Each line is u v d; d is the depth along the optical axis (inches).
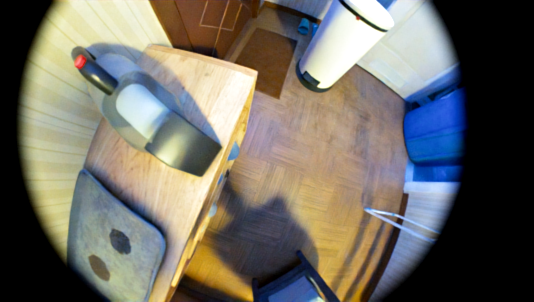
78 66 3.65
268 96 34.07
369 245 23.15
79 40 5.03
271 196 27.91
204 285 21.12
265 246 24.68
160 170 8.25
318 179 28.88
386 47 26.58
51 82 4.17
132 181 7.93
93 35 5.85
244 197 27.79
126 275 5.53
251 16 42.00
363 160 30.00
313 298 13.18
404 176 28.29
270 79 35.11
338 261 22.61
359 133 32.00
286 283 17.40
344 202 27.19
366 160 29.99
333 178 28.89
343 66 24.75
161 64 10.50
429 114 22.39
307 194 27.98
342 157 30.25
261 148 30.68
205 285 21.13
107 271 5.25
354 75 37.28
